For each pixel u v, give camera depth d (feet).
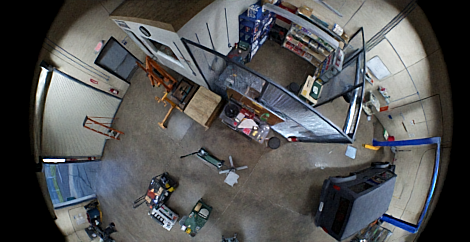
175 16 3.967
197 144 12.200
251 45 10.690
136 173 11.496
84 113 7.092
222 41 8.661
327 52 10.963
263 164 11.985
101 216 9.319
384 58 6.121
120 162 11.589
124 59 10.476
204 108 10.486
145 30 5.364
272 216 11.099
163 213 10.052
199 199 11.337
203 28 5.928
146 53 12.732
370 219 5.146
